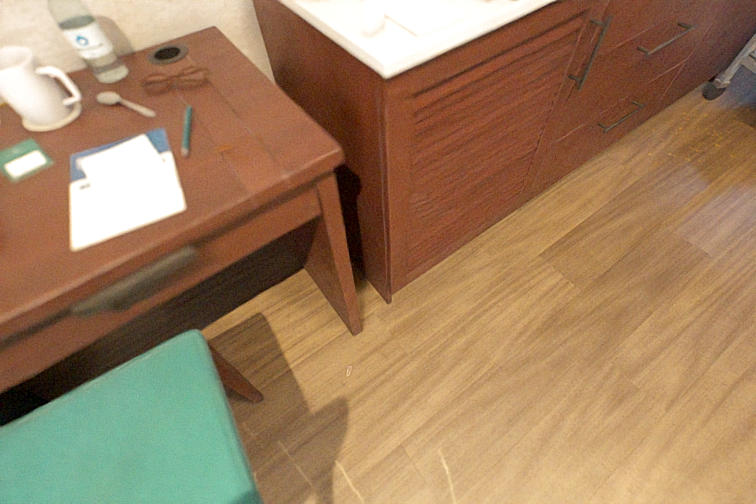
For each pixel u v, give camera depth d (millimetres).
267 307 1287
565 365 1126
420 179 868
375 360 1163
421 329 1214
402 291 1297
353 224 1138
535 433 1026
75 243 518
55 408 675
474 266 1340
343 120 816
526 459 992
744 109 1751
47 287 483
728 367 1105
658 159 1599
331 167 623
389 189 807
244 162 601
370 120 712
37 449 638
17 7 718
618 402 1061
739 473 963
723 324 1177
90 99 726
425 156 813
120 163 603
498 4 656
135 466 605
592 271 1305
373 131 725
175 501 575
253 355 1192
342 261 871
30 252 517
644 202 1469
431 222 1032
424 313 1245
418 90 665
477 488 961
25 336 522
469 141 892
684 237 1367
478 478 973
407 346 1184
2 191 589
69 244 521
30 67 623
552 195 1513
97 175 589
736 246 1336
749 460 978
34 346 541
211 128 657
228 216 561
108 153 618
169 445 619
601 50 968
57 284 484
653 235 1378
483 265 1340
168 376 690
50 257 510
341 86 742
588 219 1435
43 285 485
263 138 633
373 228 1006
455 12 639
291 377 1146
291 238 1263
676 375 1097
